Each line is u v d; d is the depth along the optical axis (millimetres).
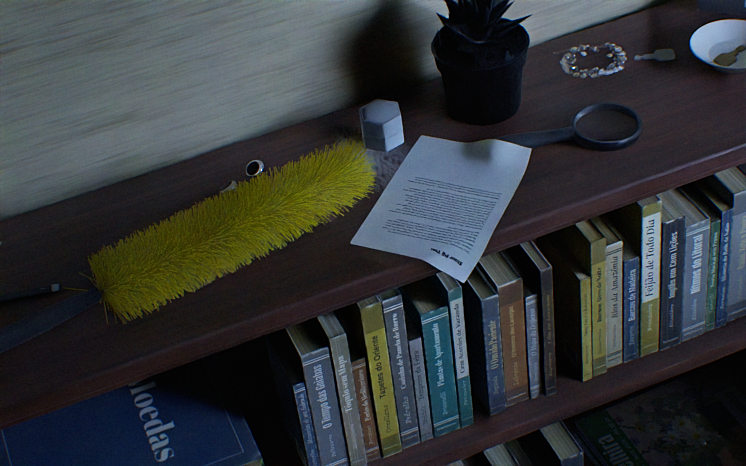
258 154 1817
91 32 1696
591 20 1971
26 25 1660
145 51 1738
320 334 1748
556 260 1889
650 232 1834
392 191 1733
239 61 1796
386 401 1822
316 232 1693
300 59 1828
